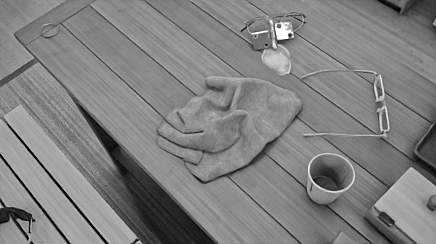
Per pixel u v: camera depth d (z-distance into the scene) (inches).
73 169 40.87
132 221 55.22
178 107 29.60
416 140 27.78
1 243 37.37
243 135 27.84
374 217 24.15
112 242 36.96
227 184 26.77
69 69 32.32
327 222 25.21
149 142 28.63
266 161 27.50
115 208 56.28
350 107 29.36
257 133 27.09
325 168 25.50
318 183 26.29
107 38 33.84
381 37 69.71
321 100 29.78
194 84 31.02
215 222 25.51
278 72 31.26
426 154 27.01
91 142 61.80
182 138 27.61
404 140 27.82
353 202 25.77
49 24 34.84
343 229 24.95
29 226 36.65
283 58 31.91
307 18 33.97
